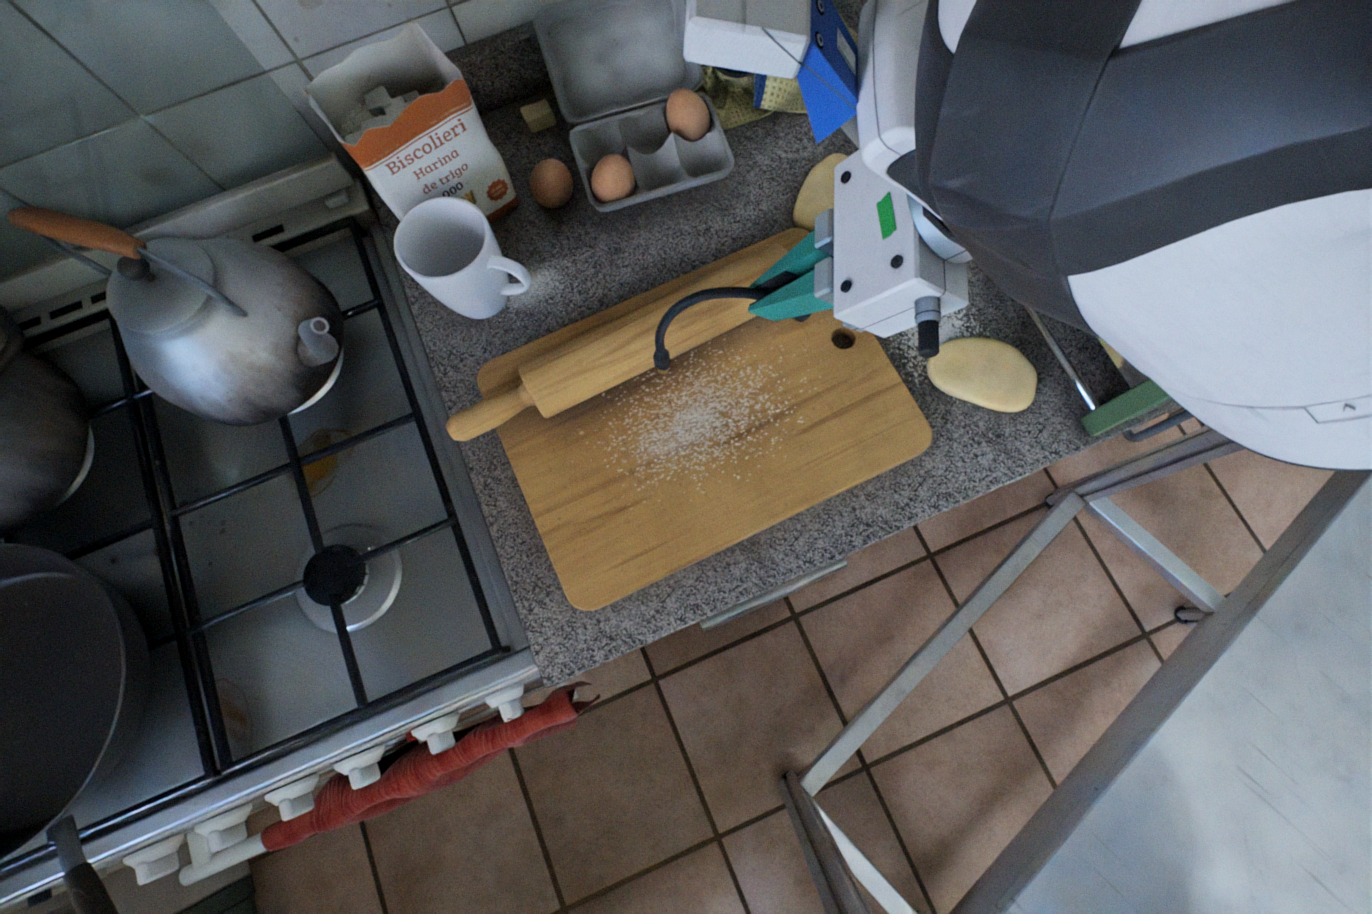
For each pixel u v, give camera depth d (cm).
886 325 31.6
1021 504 148.3
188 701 60.3
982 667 139.5
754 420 59.6
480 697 63.5
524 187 69.2
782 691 139.6
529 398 57.2
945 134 11.6
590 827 134.0
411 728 63.7
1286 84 8.0
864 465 58.1
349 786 73.8
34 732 55.7
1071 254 11.9
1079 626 141.0
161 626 62.2
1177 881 49.9
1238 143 8.6
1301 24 7.8
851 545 58.1
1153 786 51.6
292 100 63.9
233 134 64.6
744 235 66.8
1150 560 132.2
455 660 60.4
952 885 129.0
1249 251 10.5
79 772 54.8
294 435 66.8
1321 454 16.7
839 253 31.5
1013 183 11.1
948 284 28.5
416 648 60.8
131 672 53.3
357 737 58.1
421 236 59.7
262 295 56.6
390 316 70.0
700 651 142.4
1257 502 146.6
